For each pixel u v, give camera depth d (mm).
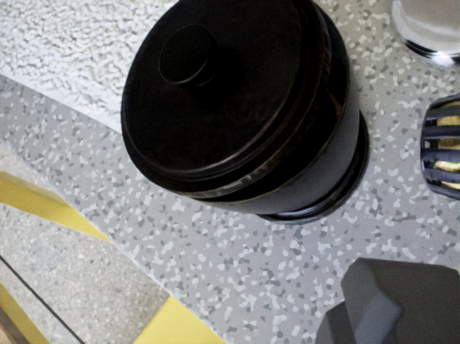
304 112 201
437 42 261
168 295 1284
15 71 346
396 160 273
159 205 310
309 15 212
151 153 222
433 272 63
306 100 202
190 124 216
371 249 268
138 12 319
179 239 302
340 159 231
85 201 327
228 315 283
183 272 297
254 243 287
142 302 1302
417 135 273
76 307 1356
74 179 333
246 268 286
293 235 282
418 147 271
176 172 215
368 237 269
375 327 61
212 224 297
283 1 213
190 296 292
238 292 284
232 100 210
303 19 212
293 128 201
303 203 246
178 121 219
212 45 207
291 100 202
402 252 262
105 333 1315
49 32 336
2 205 1504
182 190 216
